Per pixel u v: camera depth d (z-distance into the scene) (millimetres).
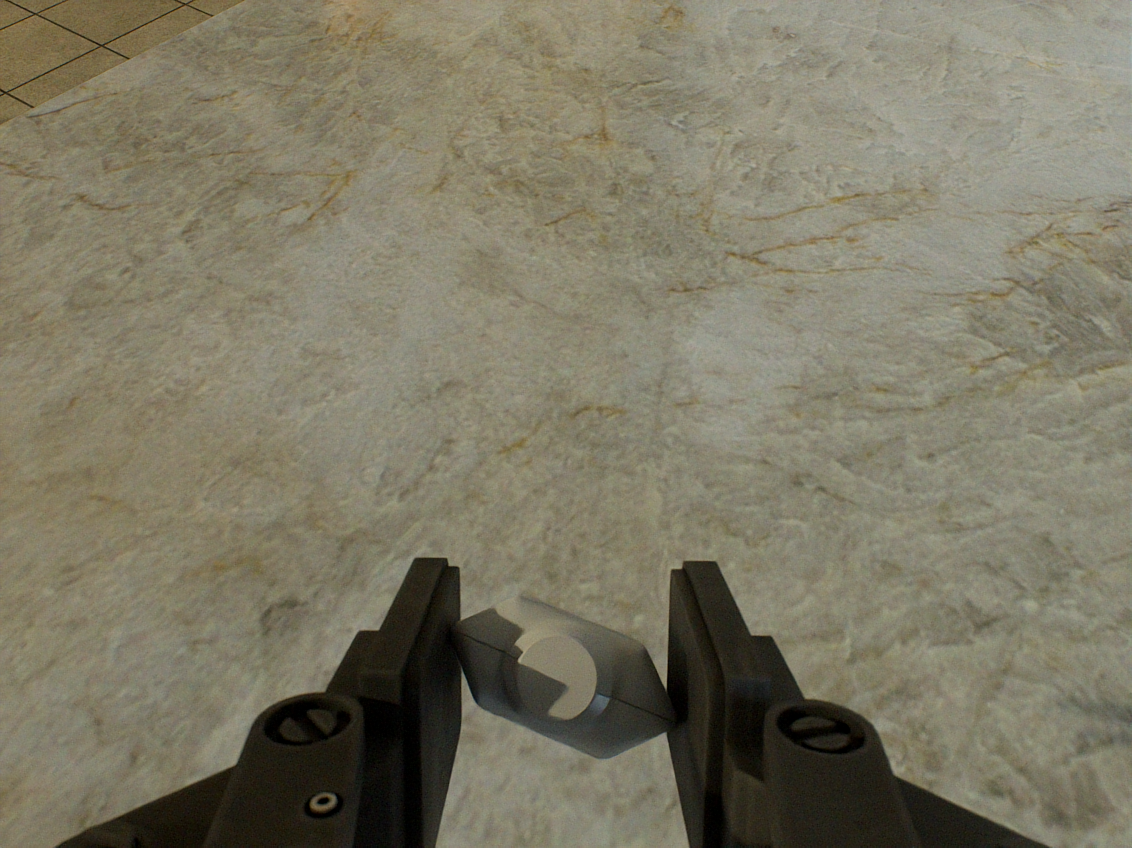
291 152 425
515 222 394
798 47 495
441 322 353
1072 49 496
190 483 302
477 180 413
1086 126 447
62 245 380
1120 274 376
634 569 282
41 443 312
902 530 293
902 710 254
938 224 396
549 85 467
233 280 367
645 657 119
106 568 280
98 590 276
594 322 354
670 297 364
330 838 74
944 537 292
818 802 79
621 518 295
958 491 303
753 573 282
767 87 468
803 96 463
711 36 502
